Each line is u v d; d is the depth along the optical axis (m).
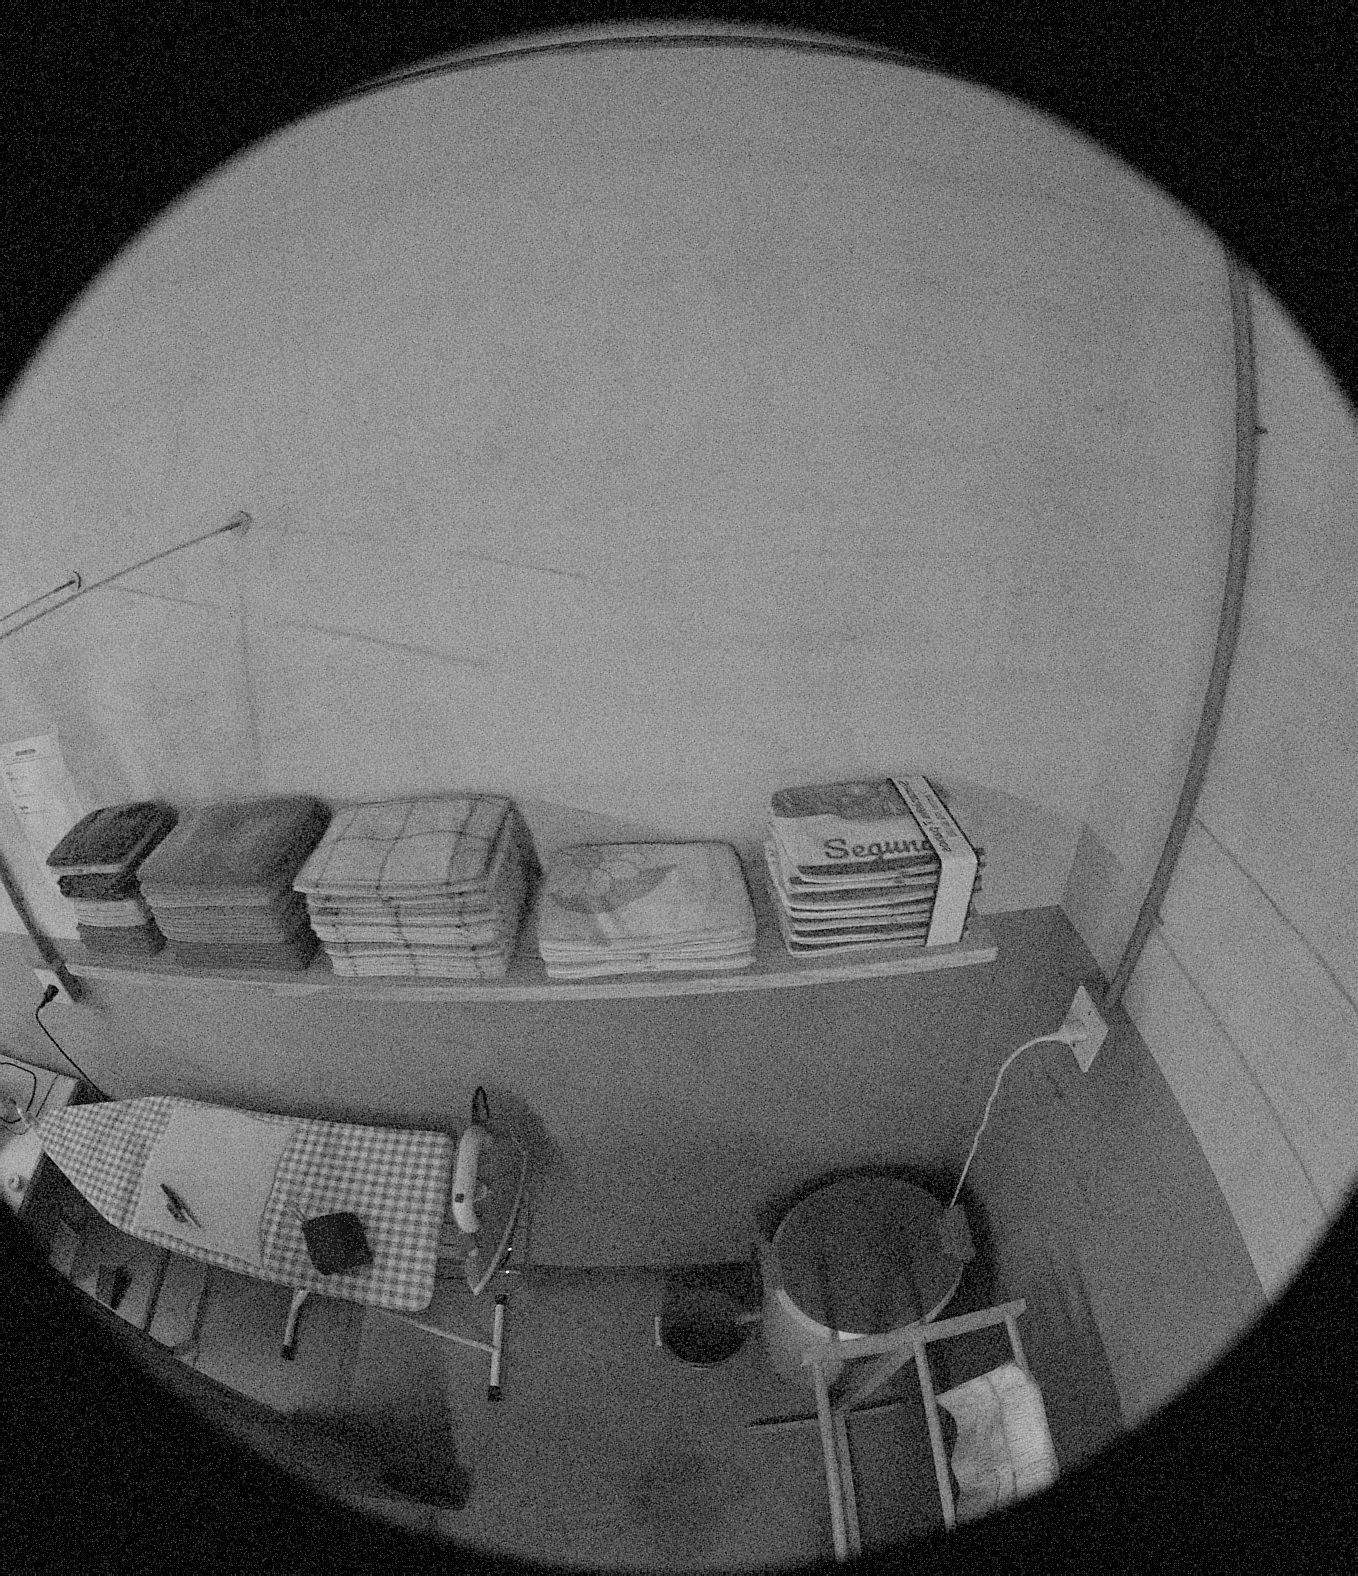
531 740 0.766
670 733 0.769
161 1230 0.759
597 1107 1.106
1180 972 0.623
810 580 0.688
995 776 0.811
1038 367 0.562
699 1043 1.026
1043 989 0.967
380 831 0.717
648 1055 1.037
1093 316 0.522
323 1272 0.760
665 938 0.682
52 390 0.474
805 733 0.775
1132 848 0.732
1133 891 0.730
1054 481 0.627
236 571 0.642
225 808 0.731
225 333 0.499
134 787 0.768
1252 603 0.473
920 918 0.683
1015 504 0.643
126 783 0.764
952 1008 1.021
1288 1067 0.421
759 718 0.764
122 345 0.473
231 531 0.614
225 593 0.653
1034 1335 0.802
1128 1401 0.490
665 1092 1.088
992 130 0.407
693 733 0.770
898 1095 1.134
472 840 0.691
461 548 0.655
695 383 0.583
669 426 0.605
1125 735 0.735
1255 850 0.503
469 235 0.486
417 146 0.418
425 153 0.424
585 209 0.481
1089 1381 0.598
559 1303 1.447
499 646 0.711
